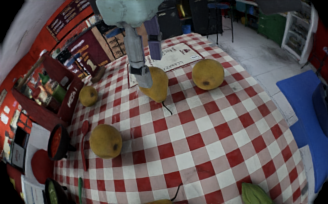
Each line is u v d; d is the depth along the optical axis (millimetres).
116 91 293
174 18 1532
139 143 187
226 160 134
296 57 908
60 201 76
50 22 1456
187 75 256
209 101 201
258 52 1299
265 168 102
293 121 605
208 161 142
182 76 258
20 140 540
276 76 959
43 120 210
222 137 156
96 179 156
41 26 1224
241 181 107
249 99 178
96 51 1659
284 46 1097
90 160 184
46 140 369
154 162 161
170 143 174
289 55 1085
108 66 421
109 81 339
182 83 245
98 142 139
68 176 164
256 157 119
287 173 75
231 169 124
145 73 104
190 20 1734
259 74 1057
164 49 362
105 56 1811
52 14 1265
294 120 603
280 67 1012
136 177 150
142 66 99
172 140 176
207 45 321
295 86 155
